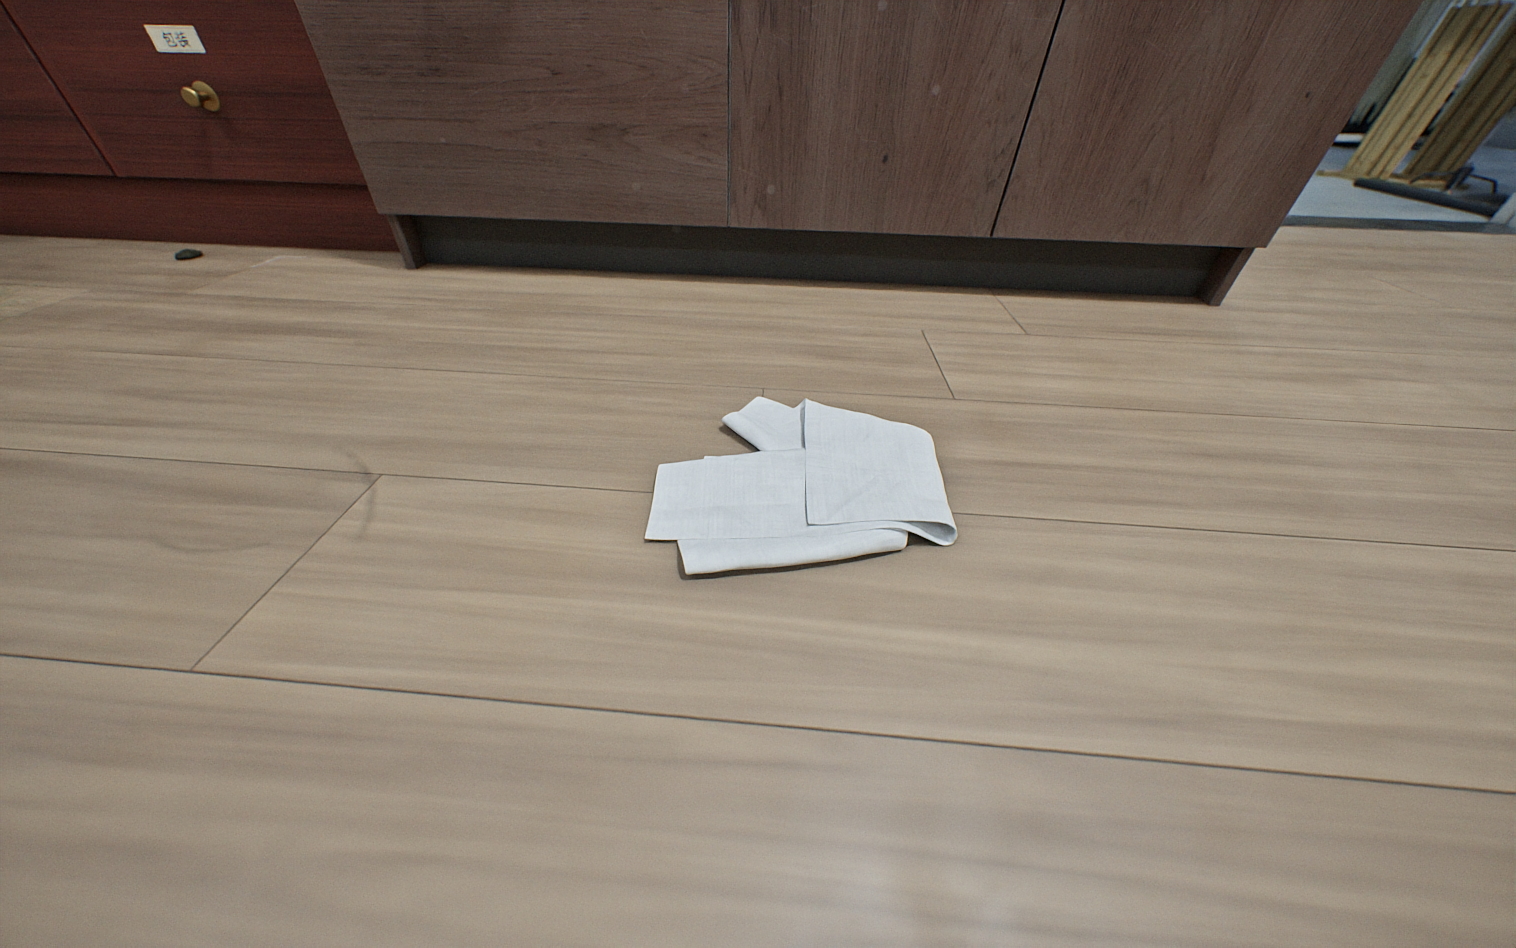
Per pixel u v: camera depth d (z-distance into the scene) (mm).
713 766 263
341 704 284
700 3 596
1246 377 601
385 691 291
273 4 701
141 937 209
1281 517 415
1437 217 1271
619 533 389
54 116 812
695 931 213
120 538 377
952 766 265
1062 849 237
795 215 730
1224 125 627
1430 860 236
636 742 271
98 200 904
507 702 287
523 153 709
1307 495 437
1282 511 420
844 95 639
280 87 762
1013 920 217
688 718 282
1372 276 901
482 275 831
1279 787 259
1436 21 1862
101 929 211
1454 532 405
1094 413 534
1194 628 332
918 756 268
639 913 217
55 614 326
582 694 291
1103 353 644
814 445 454
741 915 217
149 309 703
